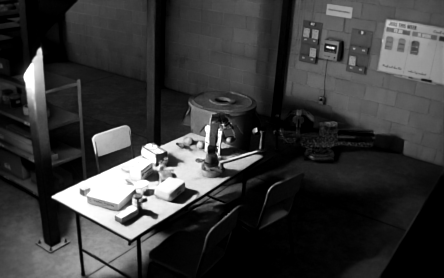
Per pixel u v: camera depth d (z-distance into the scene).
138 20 7.817
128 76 8.349
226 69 7.094
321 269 3.750
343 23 5.854
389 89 5.774
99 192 3.142
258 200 3.805
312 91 6.389
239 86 7.051
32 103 3.310
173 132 6.184
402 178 5.312
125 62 8.288
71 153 4.398
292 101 6.612
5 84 7.667
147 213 3.051
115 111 6.776
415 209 4.686
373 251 4.003
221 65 7.130
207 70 7.304
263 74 6.751
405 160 5.770
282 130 5.658
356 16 5.732
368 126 6.074
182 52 7.481
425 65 5.415
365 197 4.869
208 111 4.568
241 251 3.923
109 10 8.139
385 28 5.556
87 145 5.665
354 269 3.765
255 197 3.841
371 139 5.478
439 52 5.280
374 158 5.777
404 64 5.554
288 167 5.426
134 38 7.990
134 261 3.716
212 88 7.357
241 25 6.714
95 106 6.922
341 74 6.075
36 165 3.530
